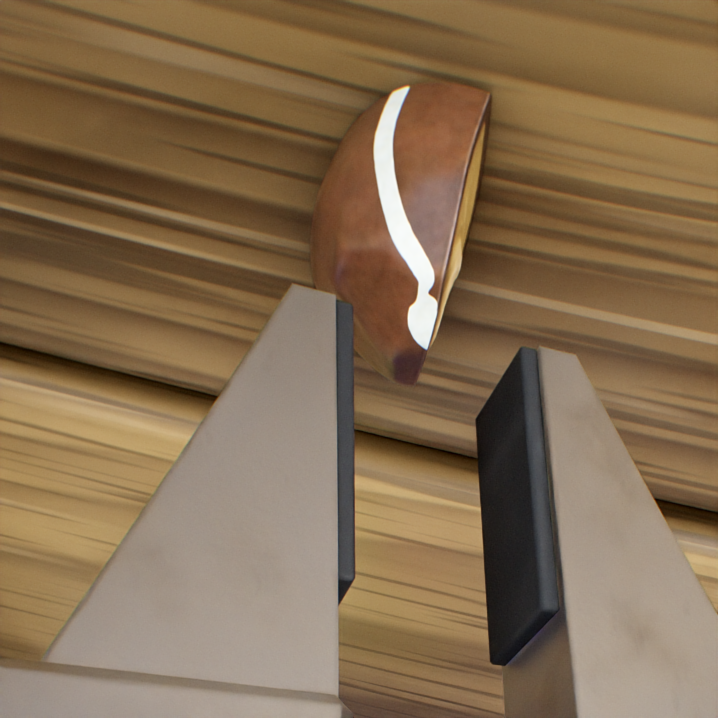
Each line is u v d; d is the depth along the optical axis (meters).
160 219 0.146
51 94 0.137
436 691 0.211
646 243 0.134
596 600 0.108
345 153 0.124
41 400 0.176
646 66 0.120
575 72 0.121
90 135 0.139
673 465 0.158
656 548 0.114
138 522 0.093
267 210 0.141
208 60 0.129
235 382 0.103
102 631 0.088
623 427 0.154
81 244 0.152
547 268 0.139
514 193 0.133
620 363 0.147
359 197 0.121
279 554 0.097
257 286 0.150
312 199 0.139
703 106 0.121
